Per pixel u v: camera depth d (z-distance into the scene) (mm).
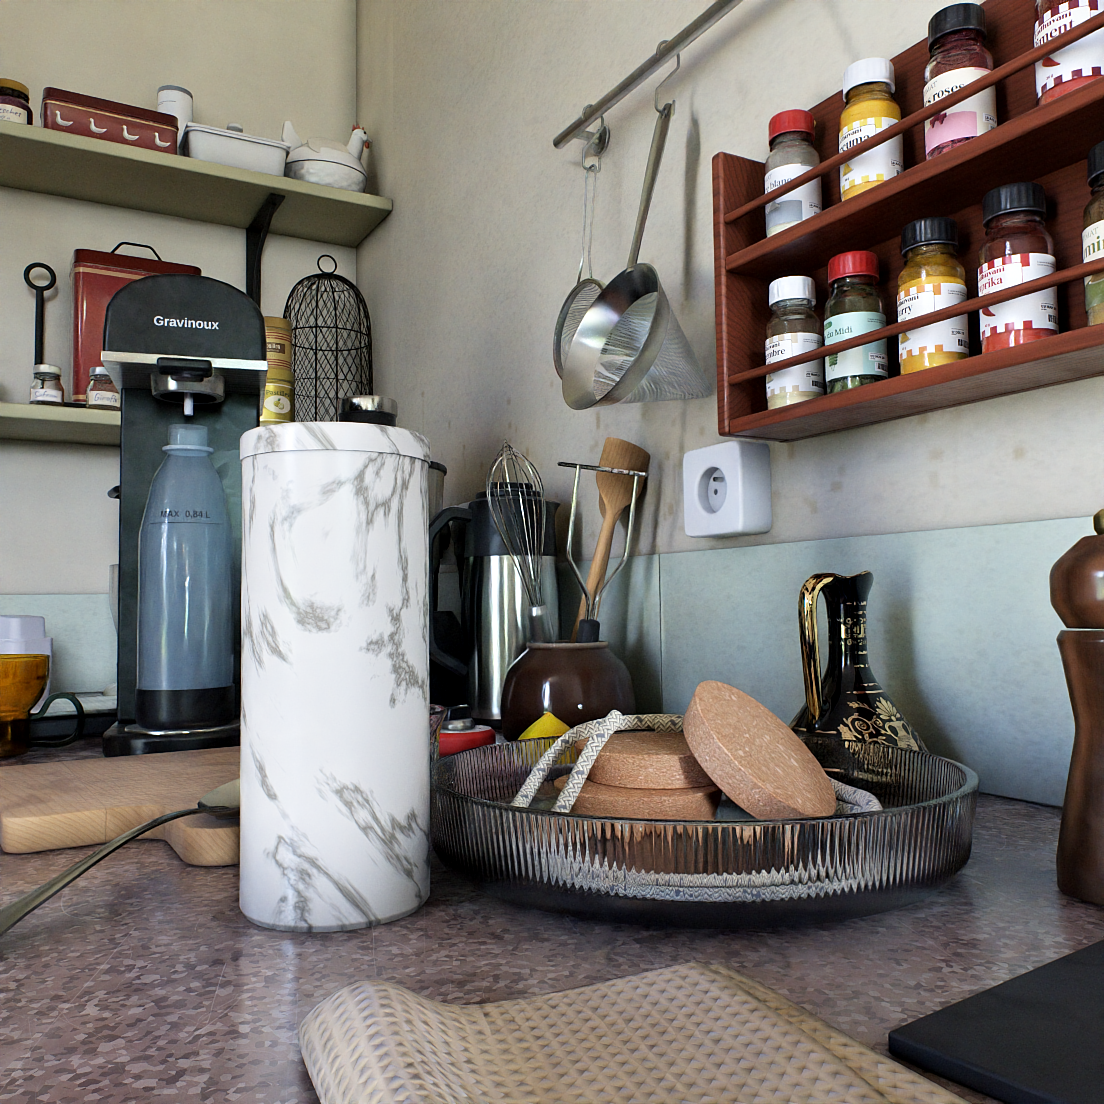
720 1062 265
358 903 398
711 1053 270
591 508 1110
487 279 1357
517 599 1043
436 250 1517
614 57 1086
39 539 1565
